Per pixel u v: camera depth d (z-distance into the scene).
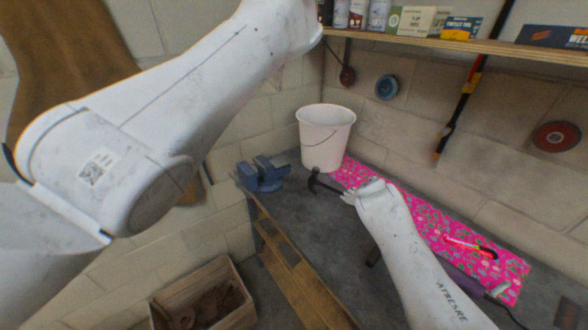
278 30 0.251
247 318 1.195
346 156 1.180
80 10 0.555
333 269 0.666
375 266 0.674
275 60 0.263
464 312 0.261
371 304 0.586
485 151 0.714
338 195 0.933
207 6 0.731
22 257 0.109
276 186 0.952
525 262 0.682
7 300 0.104
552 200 0.621
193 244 1.228
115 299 1.090
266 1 0.242
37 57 0.545
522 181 0.663
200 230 1.208
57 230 0.140
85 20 0.569
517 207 0.695
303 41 0.292
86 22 0.572
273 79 0.552
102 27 0.587
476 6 0.609
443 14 0.573
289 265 1.048
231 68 0.214
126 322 1.211
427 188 0.930
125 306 1.151
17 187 0.154
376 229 0.418
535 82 0.569
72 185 0.146
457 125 0.755
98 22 0.580
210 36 0.219
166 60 0.737
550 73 0.542
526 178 0.652
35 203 0.150
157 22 0.677
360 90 1.030
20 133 0.578
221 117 0.214
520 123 0.622
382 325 0.546
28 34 0.520
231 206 1.263
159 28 0.687
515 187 0.682
